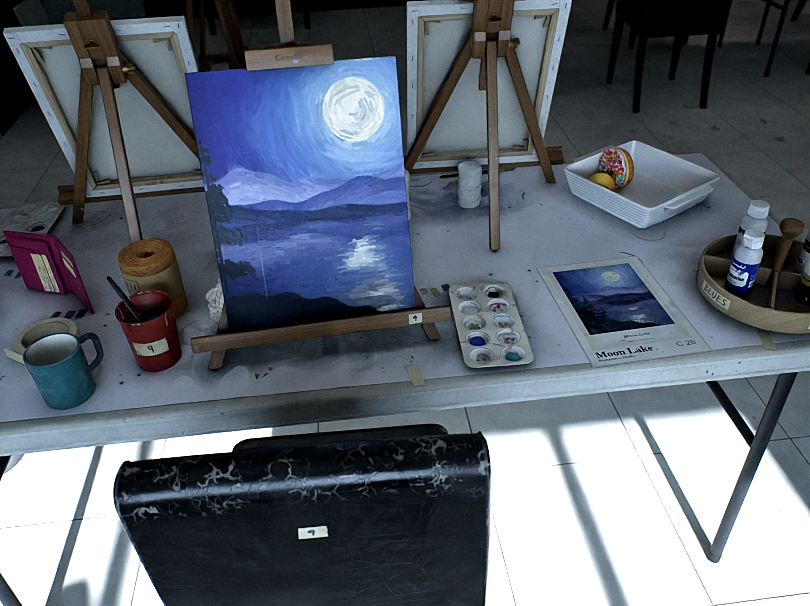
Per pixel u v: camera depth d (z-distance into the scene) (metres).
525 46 1.378
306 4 5.245
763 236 1.164
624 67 4.467
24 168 3.522
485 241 1.463
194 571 0.803
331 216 1.089
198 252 1.460
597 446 1.968
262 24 5.493
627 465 1.912
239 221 1.070
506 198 1.609
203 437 2.037
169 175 1.532
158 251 1.230
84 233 1.536
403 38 5.096
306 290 1.120
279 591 0.856
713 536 1.728
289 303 1.123
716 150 3.464
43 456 1.996
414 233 1.497
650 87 4.174
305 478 0.711
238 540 0.759
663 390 2.138
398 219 1.107
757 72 4.327
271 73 1.010
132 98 1.365
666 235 1.462
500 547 1.721
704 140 3.561
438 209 1.577
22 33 1.206
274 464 0.715
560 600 1.606
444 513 0.760
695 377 1.183
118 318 1.105
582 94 4.115
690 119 3.778
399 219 1.107
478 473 0.722
